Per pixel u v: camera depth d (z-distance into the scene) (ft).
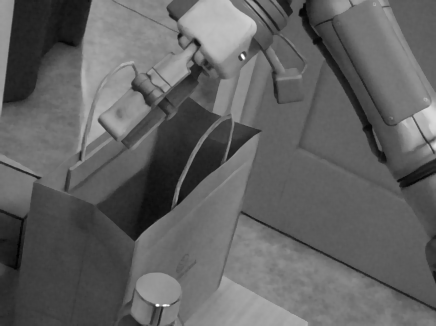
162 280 3.607
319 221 9.148
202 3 3.314
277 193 9.198
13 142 9.572
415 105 3.322
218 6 3.305
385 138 3.352
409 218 8.759
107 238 3.832
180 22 3.318
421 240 8.806
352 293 9.038
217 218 4.341
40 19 9.469
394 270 9.053
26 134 9.680
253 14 3.315
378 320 8.873
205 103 10.489
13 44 9.496
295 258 9.206
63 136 9.755
